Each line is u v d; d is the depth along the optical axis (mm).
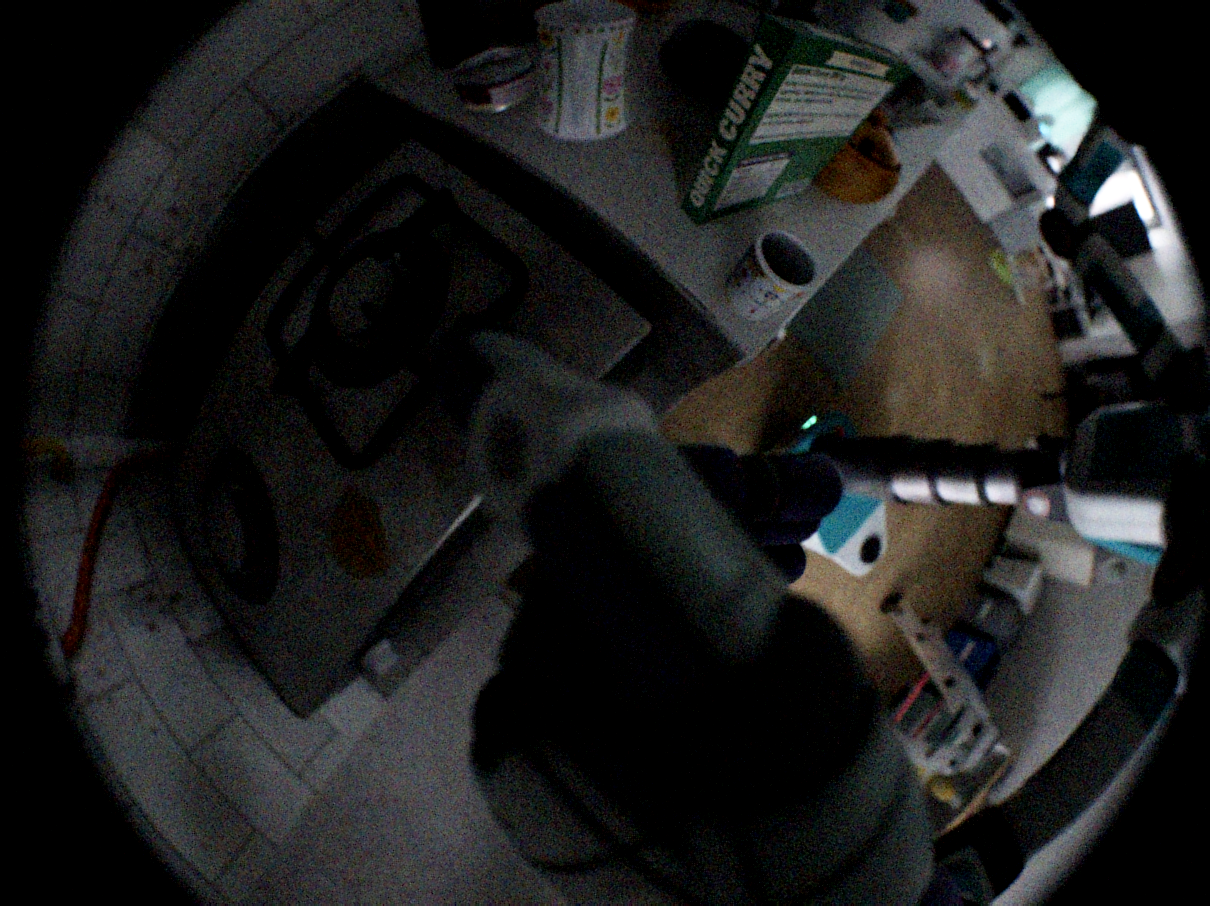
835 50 55
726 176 157
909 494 571
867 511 943
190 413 265
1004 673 905
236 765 104
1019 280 1306
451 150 240
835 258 225
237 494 215
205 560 208
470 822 292
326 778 192
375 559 234
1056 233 152
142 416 161
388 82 174
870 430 1174
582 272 242
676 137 209
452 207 211
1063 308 1195
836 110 104
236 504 201
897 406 1187
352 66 130
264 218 211
